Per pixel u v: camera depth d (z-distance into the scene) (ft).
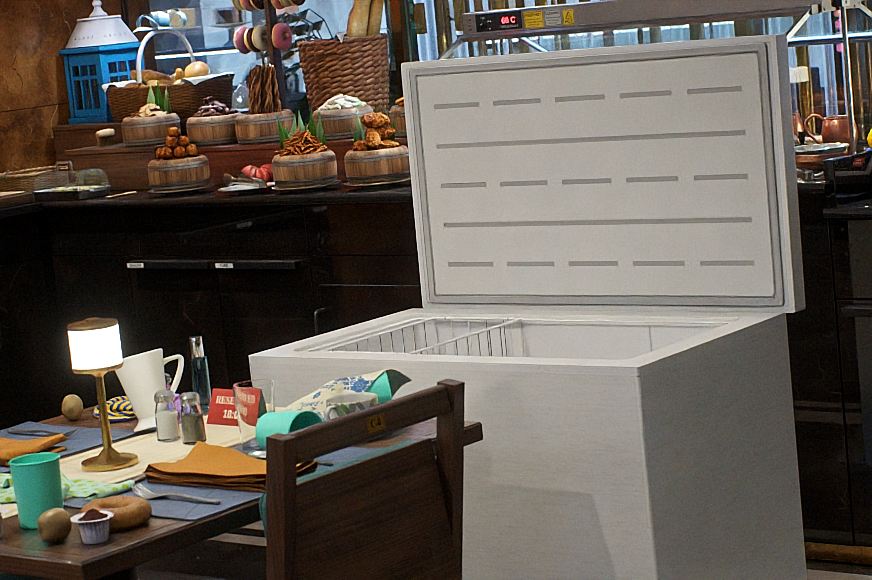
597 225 14.555
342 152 21.074
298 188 20.287
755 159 13.765
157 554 10.189
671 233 14.219
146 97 23.385
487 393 12.988
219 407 12.759
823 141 18.765
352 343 14.325
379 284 19.846
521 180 14.872
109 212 21.943
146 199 21.423
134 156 22.562
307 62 22.117
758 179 13.774
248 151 21.856
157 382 12.672
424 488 11.034
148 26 25.515
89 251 22.230
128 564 10.049
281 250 20.543
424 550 10.973
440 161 15.263
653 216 14.282
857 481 17.080
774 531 13.567
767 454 13.493
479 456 13.105
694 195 14.071
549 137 14.680
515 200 14.927
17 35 24.013
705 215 14.045
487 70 14.901
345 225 19.984
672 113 14.077
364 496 10.694
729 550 13.129
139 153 22.508
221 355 21.286
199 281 21.303
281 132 20.664
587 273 14.662
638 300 14.447
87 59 24.159
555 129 14.641
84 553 9.991
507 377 12.879
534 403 12.792
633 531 12.523
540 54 14.632
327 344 14.409
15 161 24.008
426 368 13.236
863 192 17.100
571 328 14.391
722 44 13.791
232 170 22.040
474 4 22.652
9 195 22.199
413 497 10.963
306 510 10.379
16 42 24.003
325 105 21.315
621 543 12.588
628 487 12.492
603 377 12.467
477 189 15.107
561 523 12.822
